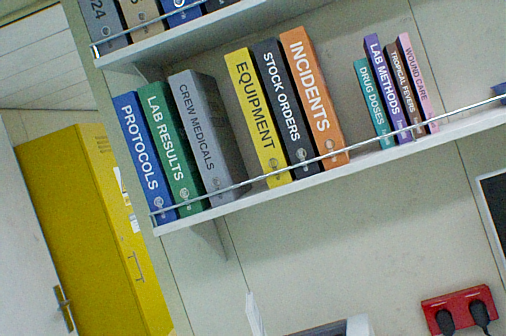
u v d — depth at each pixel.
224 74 1.503
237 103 1.503
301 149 1.229
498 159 1.407
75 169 2.820
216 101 1.423
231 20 1.264
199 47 1.429
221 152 1.295
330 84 1.459
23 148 2.857
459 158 1.422
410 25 1.416
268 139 1.240
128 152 1.562
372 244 1.474
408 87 1.240
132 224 3.025
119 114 1.292
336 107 1.462
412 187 1.446
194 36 1.294
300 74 1.218
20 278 2.561
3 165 2.709
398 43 1.279
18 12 1.611
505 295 1.430
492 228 1.251
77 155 2.812
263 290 1.532
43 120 3.452
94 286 2.853
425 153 1.434
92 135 2.915
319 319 1.513
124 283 2.825
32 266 2.672
